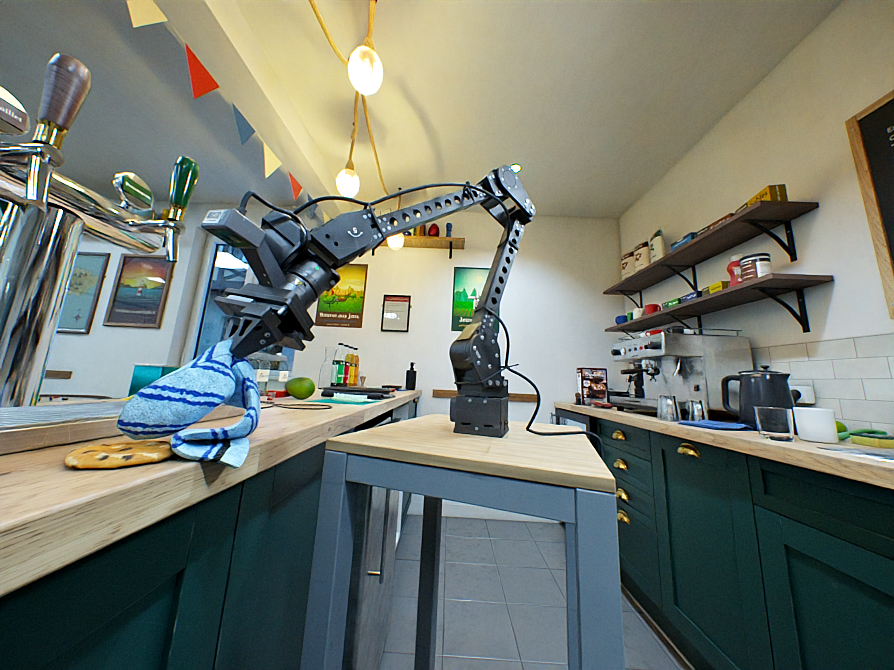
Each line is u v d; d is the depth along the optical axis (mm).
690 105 1649
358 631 757
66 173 2508
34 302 423
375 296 2655
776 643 799
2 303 403
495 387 570
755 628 853
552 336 2567
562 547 1950
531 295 2637
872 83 1091
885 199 1032
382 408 1038
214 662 351
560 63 1467
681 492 1153
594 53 1416
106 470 242
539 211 2722
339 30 1373
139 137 2074
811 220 1260
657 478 1275
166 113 1867
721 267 1676
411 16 1306
